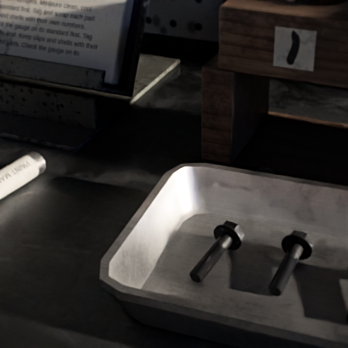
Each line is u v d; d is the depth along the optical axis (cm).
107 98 58.4
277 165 47.0
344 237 41.3
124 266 36.7
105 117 55.4
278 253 40.1
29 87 54.3
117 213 44.6
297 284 37.8
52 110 54.5
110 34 52.0
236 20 42.0
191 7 63.7
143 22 52.9
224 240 39.4
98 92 59.5
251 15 41.4
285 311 36.0
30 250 41.4
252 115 49.2
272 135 50.6
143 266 38.6
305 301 36.6
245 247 40.7
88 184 47.6
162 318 34.5
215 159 47.3
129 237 37.4
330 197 41.2
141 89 59.9
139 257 38.2
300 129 51.3
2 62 51.8
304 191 41.6
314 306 36.3
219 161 47.3
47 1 53.9
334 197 41.1
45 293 38.1
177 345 34.6
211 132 46.4
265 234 41.7
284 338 32.1
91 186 47.4
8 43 55.2
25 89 54.6
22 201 46.0
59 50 53.5
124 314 36.6
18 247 41.7
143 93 59.9
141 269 38.4
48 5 53.8
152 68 63.8
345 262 39.3
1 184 45.3
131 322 36.1
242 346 33.8
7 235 42.8
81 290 38.3
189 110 57.1
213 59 45.5
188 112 56.8
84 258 40.7
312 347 31.9
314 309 36.1
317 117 55.7
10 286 38.7
